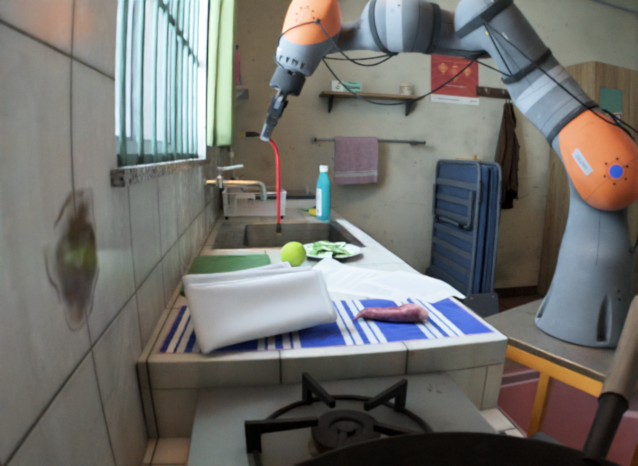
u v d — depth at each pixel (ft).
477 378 2.323
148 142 3.890
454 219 8.983
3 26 0.800
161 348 2.138
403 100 9.526
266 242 6.153
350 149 8.990
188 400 2.074
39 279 1.037
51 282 1.104
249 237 6.059
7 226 0.878
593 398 5.916
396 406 1.845
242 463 1.502
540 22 9.727
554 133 2.628
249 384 2.108
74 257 1.287
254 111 9.131
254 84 9.017
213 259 3.884
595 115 2.451
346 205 9.853
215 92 5.149
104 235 1.589
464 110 9.861
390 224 10.107
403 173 9.921
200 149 5.216
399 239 10.215
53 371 1.076
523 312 3.292
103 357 1.504
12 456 0.805
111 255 1.671
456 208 8.991
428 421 1.780
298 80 3.189
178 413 2.080
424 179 10.029
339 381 2.139
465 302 8.285
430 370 2.259
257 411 1.857
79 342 1.287
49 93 1.072
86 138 1.383
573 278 2.735
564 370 2.459
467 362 2.289
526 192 10.536
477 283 8.300
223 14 5.005
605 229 2.708
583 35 9.978
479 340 2.287
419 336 2.353
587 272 2.651
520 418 5.605
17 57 0.877
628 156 2.308
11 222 0.897
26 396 0.909
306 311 2.331
